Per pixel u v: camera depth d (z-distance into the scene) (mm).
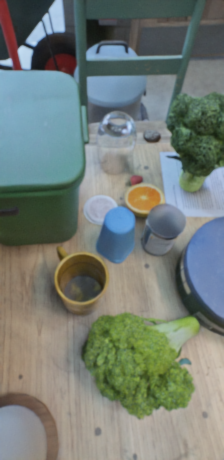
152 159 642
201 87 1942
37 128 390
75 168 363
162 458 398
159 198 545
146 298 496
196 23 837
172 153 653
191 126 463
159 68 931
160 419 417
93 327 406
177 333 427
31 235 489
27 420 342
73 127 395
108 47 1323
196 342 468
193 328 450
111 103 1335
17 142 376
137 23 1843
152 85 1924
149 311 486
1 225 445
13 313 472
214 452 405
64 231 491
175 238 473
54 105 412
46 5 1164
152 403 357
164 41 1952
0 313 471
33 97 417
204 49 2032
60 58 1591
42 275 504
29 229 467
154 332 382
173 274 519
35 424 360
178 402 348
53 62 1607
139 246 541
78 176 360
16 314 472
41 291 491
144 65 916
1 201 382
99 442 401
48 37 1368
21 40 1309
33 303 481
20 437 283
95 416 414
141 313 484
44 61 1562
